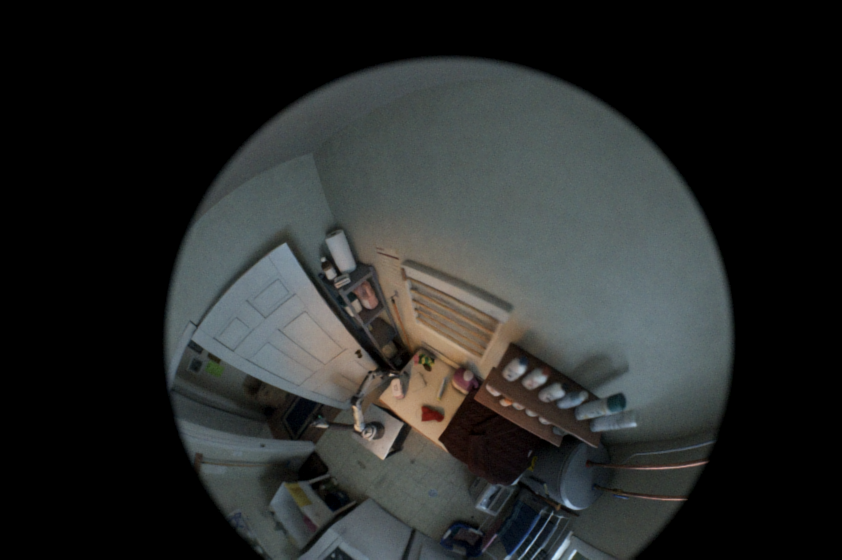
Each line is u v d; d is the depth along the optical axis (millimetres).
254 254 412
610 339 369
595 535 295
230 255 279
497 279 512
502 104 94
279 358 760
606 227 197
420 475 1552
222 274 275
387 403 1180
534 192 243
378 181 402
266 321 569
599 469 585
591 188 159
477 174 273
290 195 403
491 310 570
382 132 222
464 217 397
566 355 549
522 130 135
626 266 217
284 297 603
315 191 509
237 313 396
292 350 820
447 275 624
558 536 512
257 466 621
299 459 1294
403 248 648
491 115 127
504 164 222
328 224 729
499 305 548
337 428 805
